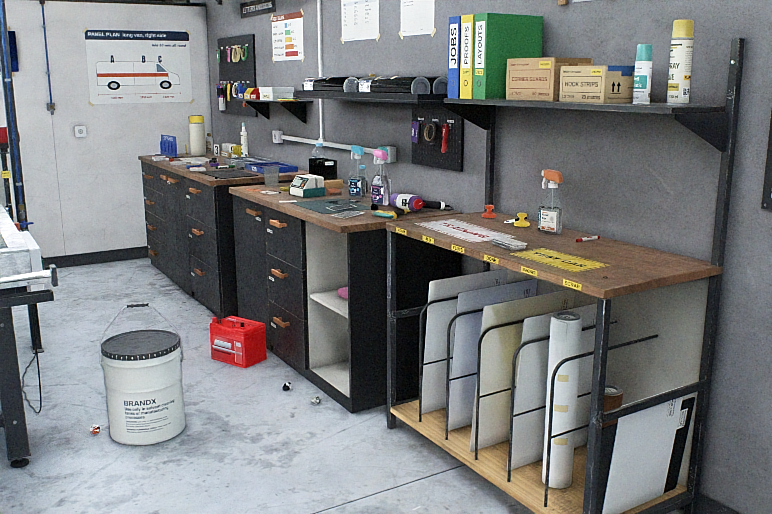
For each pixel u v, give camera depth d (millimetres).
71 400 3598
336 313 3832
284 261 3882
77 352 4234
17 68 5667
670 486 2581
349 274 3309
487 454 2853
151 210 5957
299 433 3267
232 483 2861
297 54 4919
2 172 5489
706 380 2467
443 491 2803
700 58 2392
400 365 3553
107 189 6212
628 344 2551
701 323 2475
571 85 2543
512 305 2758
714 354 2483
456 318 2888
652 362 2672
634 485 2450
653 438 2425
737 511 2474
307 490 2812
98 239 6254
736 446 2450
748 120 2277
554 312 2612
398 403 3306
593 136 2824
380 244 3362
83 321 4778
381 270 3392
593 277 2245
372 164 4261
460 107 3170
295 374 3920
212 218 4652
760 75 2225
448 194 3669
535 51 2952
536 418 2725
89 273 5961
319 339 3810
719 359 2469
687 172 2489
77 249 6181
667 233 2589
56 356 4172
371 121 4213
